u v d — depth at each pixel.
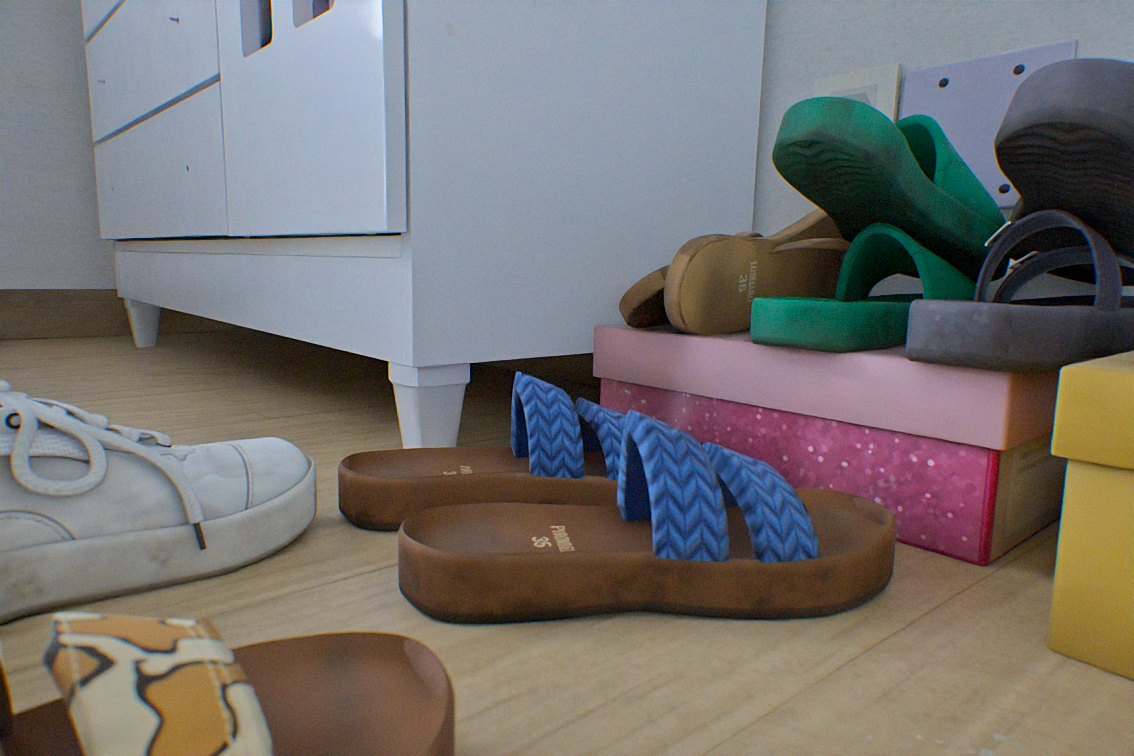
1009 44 0.560
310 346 1.280
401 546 0.324
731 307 0.530
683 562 0.319
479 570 0.308
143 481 0.338
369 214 0.491
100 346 1.214
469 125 0.504
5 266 1.266
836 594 0.327
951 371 0.387
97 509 0.326
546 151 0.549
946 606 0.343
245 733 0.167
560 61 0.547
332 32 0.511
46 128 1.280
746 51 0.683
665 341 0.528
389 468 0.461
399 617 0.319
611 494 0.437
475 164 0.510
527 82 0.530
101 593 0.328
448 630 0.308
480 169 0.513
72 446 0.322
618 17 0.578
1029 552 0.412
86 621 0.181
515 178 0.533
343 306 0.575
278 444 0.409
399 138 0.473
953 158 0.492
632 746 0.238
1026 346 0.350
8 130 1.248
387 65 0.463
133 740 0.155
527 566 0.310
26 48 1.251
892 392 0.410
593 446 0.514
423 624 0.313
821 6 0.669
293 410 0.743
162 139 0.866
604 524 0.371
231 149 0.688
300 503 0.390
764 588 0.320
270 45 0.596
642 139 0.611
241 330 1.509
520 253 0.544
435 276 0.501
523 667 0.282
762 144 0.724
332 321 0.593
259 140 0.633
